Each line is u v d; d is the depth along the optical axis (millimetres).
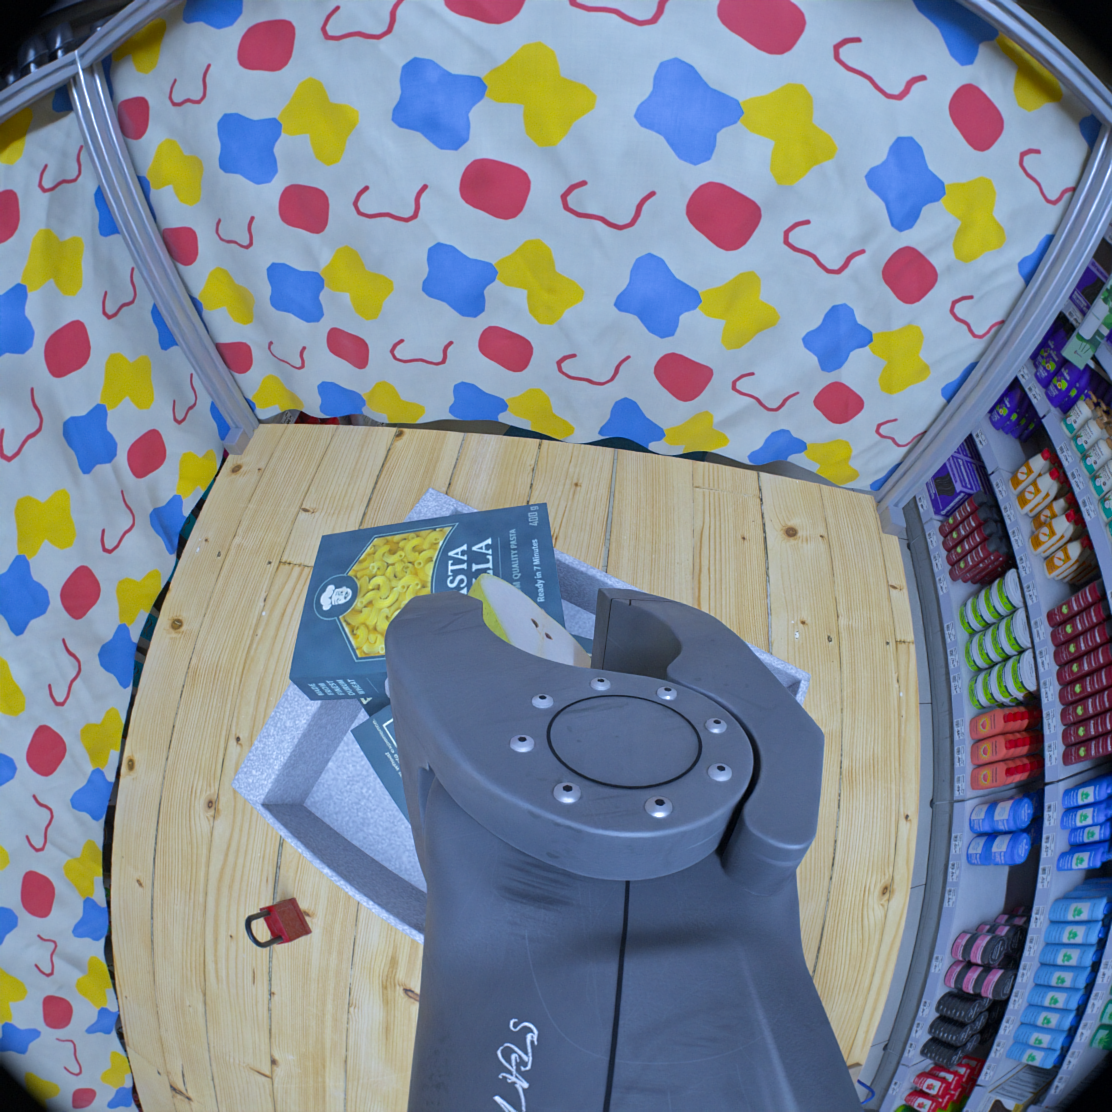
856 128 201
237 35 136
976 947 562
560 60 205
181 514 527
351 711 403
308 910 341
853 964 307
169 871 333
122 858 325
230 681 444
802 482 573
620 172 286
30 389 229
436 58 202
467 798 67
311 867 364
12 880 152
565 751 70
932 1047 453
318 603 330
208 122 208
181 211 298
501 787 61
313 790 383
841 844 376
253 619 478
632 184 297
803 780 61
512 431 1202
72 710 319
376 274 401
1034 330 247
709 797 60
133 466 418
